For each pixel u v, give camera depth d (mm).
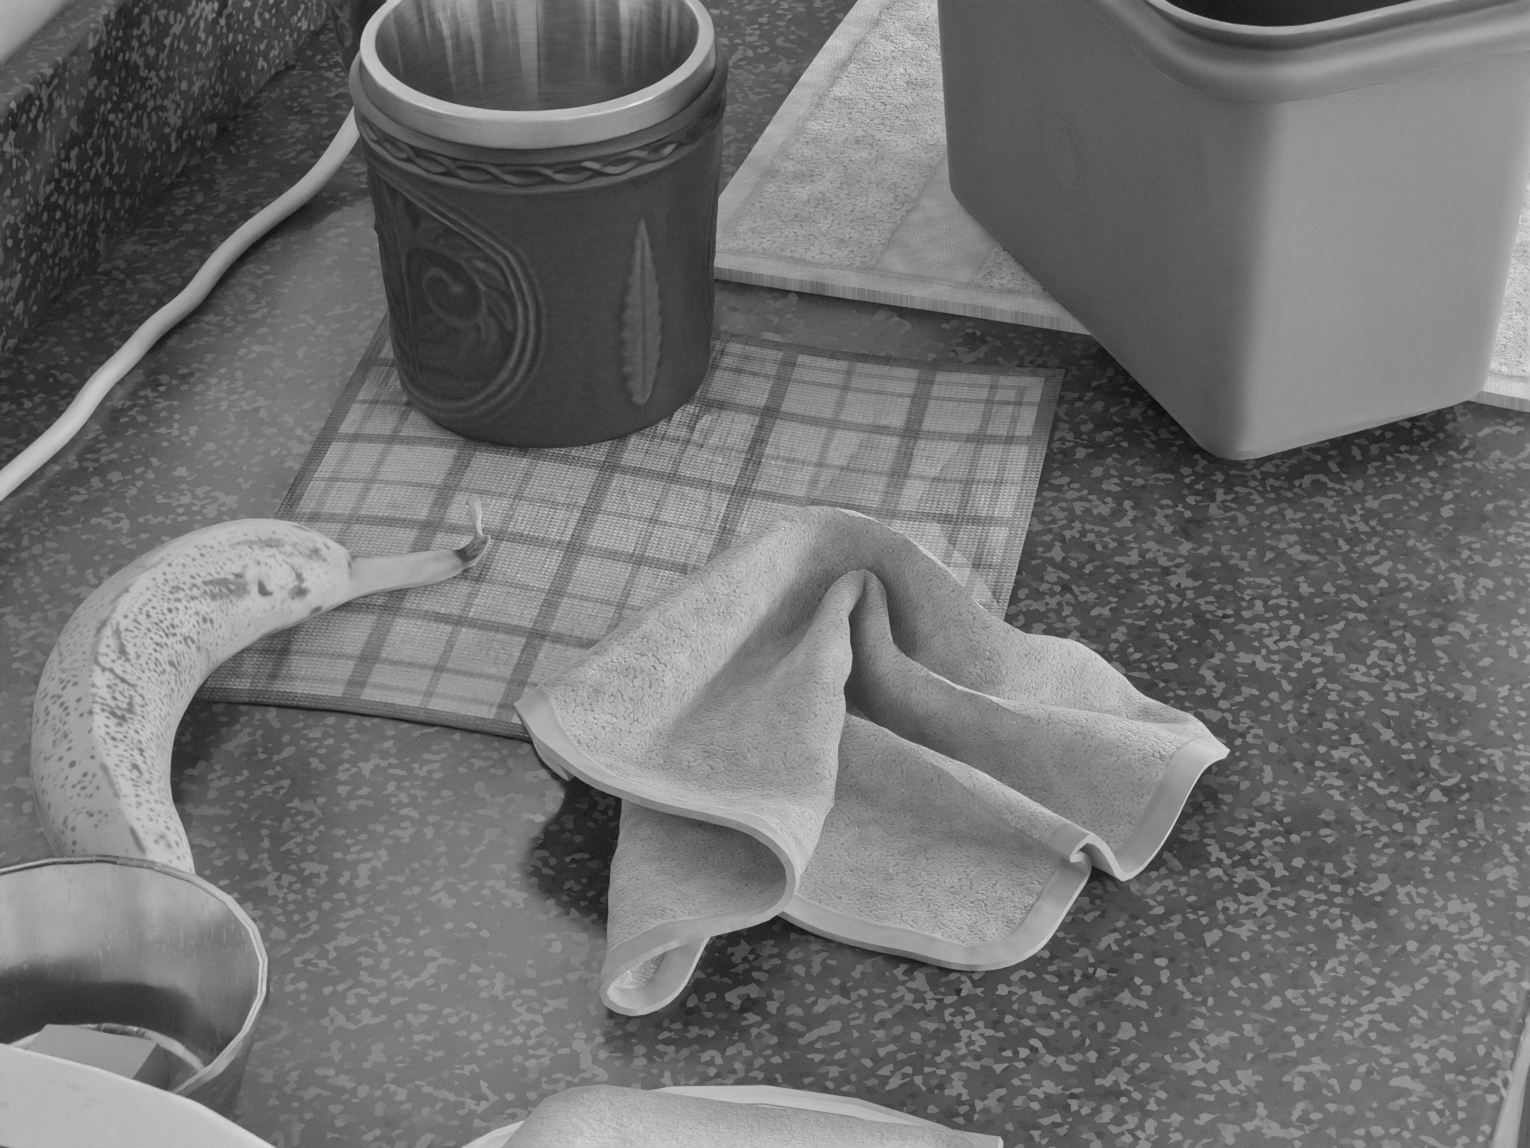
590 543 1014
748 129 1196
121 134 1134
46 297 1108
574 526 1021
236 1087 818
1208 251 991
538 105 1081
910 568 945
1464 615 985
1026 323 1100
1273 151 966
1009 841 907
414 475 1041
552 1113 770
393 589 994
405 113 1002
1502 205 1010
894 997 869
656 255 1024
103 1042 837
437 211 1010
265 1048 858
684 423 1060
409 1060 854
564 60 1074
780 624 954
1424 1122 834
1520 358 1075
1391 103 972
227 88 1197
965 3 1093
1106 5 975
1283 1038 856
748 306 1111
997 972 876
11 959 852
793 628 960
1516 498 1027
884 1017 864
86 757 892
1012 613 988
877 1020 863
